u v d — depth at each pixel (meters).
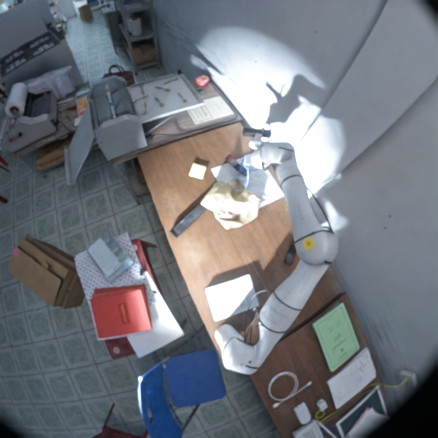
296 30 0.616
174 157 1.122
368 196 0.618
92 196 1.806
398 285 0.527
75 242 1.607
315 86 0.677
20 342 1.151
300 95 0.775
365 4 0.326
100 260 1.033
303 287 0.420
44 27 1.937
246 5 0.772
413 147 0.393
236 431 0.922
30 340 1.178
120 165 1.960
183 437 0.900
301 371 0.639
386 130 0.455
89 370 1.133
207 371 0.877
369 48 0.378
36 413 0.845
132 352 0.867
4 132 1.349
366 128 0.510
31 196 1.788
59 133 1.533
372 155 0.552
